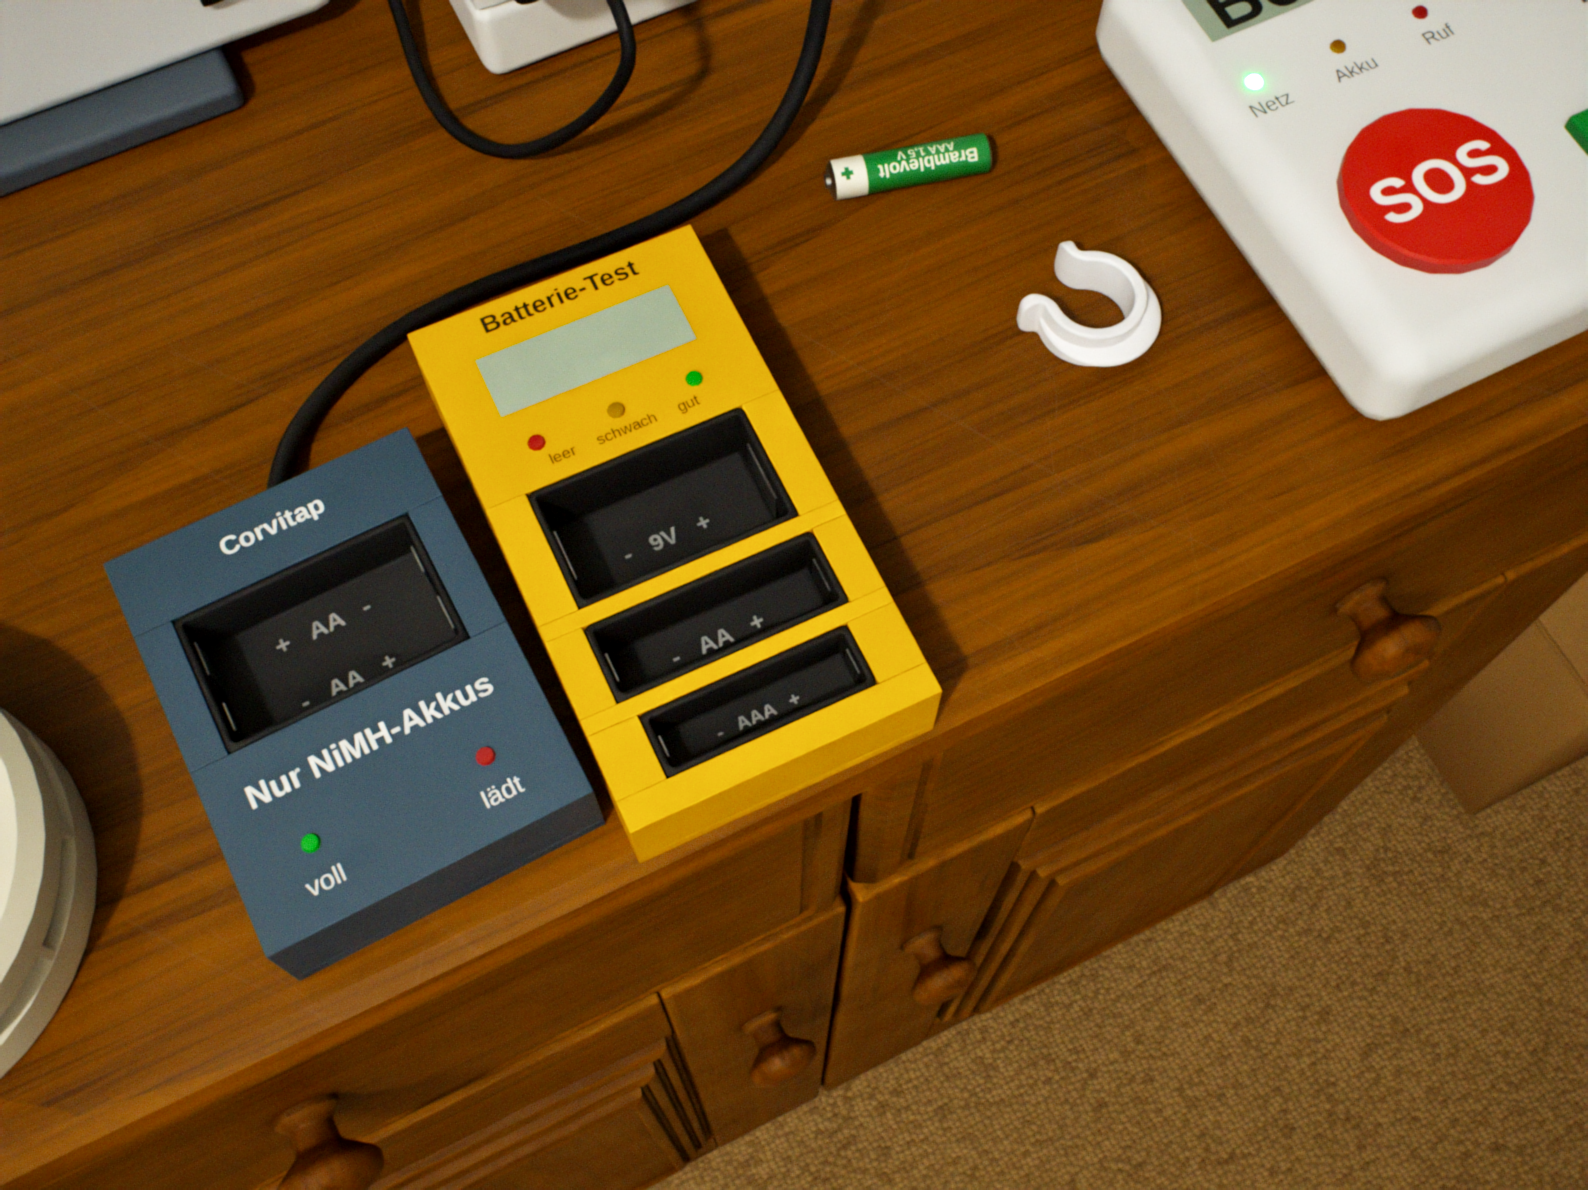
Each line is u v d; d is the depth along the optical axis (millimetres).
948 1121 1124
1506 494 501
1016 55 471
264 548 381
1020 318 428
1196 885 937
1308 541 414
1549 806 1212
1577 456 501
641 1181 915
